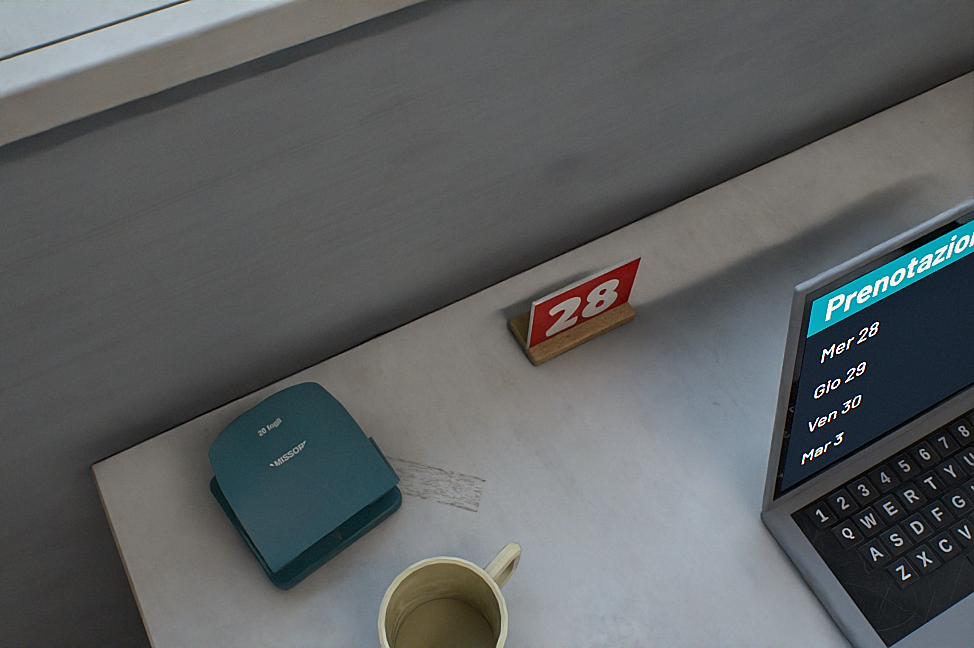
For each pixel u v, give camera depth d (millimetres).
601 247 816
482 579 570
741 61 738
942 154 884
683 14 650
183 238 575
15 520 739
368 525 663
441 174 657
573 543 676
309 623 642
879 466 697
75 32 427
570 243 839
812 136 917
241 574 658
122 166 504
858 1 755
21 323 562
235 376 733
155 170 518
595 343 765
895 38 839
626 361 757
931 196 856
